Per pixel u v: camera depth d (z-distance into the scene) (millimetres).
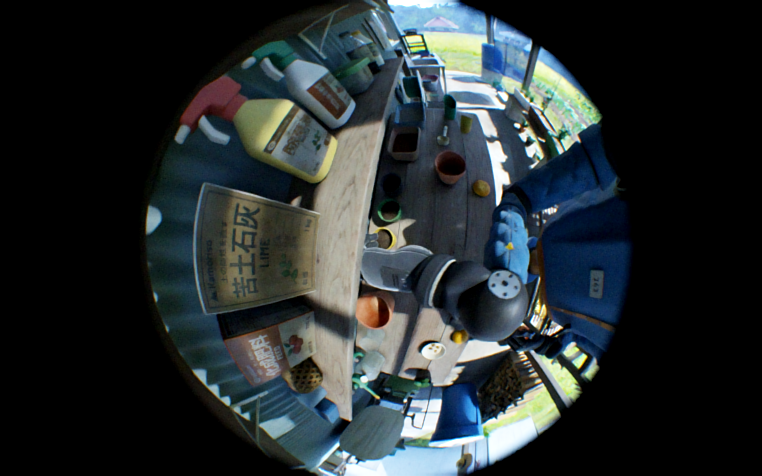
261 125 67
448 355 445
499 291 74
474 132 457
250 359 62
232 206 70
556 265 142
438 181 524
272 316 129
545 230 181
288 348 128
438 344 467
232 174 113
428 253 150
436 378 439
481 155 452
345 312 166
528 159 840
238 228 80
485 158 445
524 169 887
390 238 528
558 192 87
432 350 472
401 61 175
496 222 171
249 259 93
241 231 83
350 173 177
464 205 483
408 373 496
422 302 129
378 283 188
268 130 78
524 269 84
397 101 727
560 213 132
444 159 455
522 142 841
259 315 116
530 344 123
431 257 141
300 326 158
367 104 184
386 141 621
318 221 188
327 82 105
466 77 1010
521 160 892
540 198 137
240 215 80
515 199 180
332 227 180
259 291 101
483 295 82
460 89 1114
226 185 113
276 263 126
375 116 173
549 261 170
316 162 162
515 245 106
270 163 118
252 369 56
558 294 121
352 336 173
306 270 171
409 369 498
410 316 528
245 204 84
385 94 172
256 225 100
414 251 153
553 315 136
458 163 436
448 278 112
